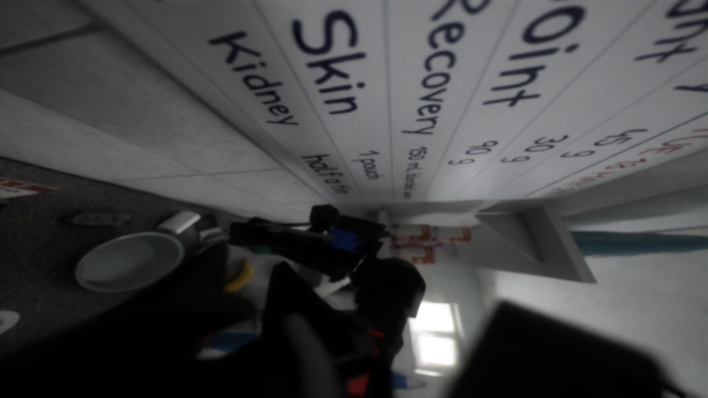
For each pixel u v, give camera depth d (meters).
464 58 0.113
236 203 0.506
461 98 0.142
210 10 0.093
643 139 0.186
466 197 0.380
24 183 0.219
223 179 0.339
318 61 0.117
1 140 0.229
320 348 0.059
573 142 0.193
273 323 0.120
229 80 0.131
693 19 0.093
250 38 0.105
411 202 0.462
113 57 0.127
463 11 0.091
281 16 0.095
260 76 0.127
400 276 0.200
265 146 0.212
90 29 0.112
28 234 0.283
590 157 0.221
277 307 0.127
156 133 0.209
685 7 0.088
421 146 0.206
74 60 0.130
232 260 0.580
